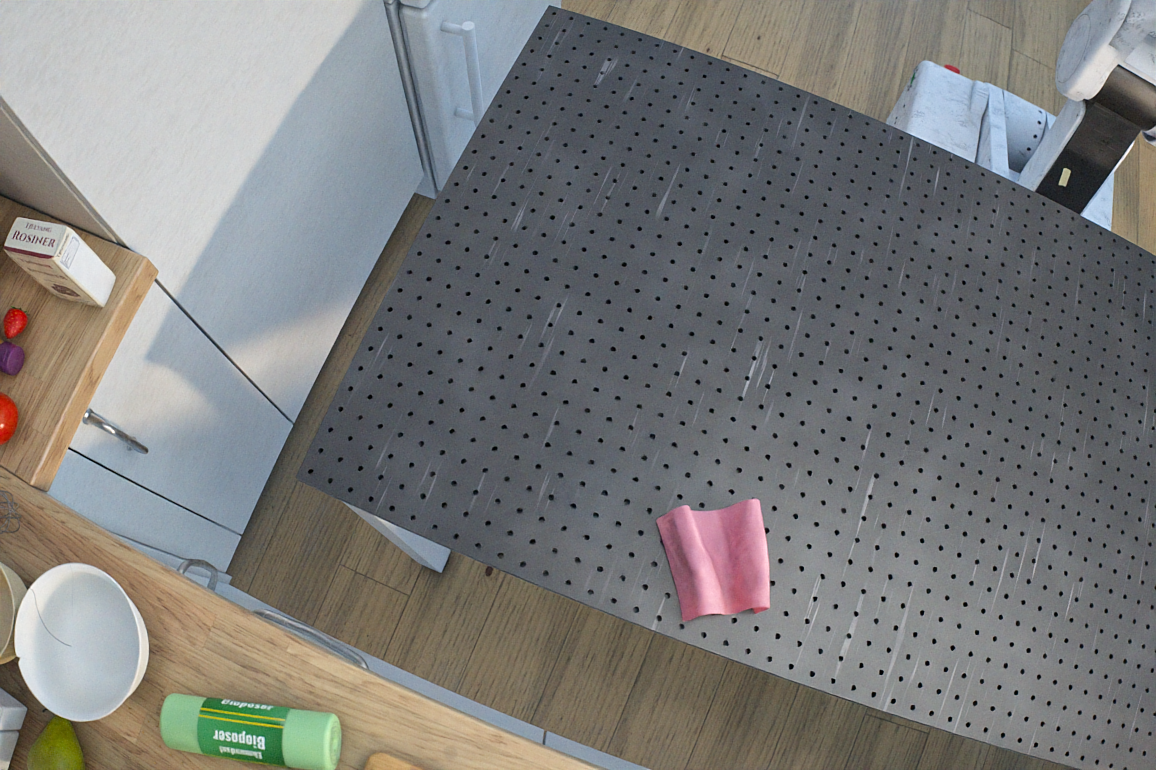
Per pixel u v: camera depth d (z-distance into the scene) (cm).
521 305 97.7
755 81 108.9
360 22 124.3
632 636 164.7
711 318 97.6
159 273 100.1
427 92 151.1
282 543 169.2
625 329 97.0
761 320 97.6
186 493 127.2
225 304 119.8
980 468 92.2
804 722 159.1
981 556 88.9
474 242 100.2
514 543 89.0
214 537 142.5
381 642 163.3
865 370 95.9
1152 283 101.0
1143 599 86.9
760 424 93.6
